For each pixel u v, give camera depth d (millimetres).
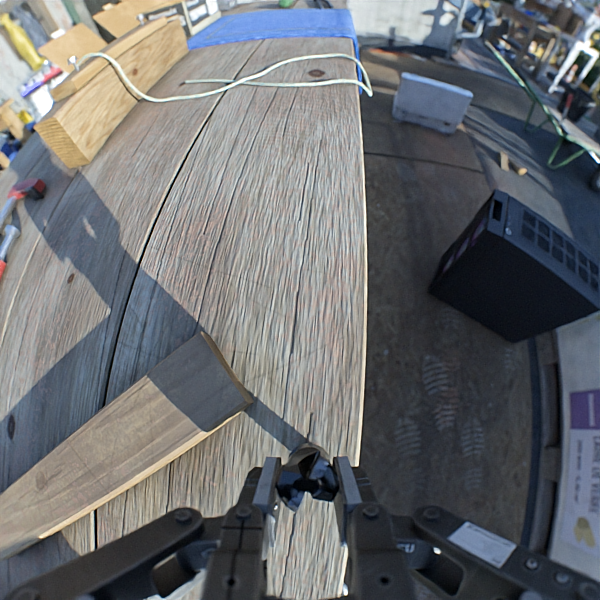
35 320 164
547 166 1431
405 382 917
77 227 201
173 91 296
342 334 156
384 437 843
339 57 317
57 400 138
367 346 977
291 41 359
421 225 1186
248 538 52
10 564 71
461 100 1199
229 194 202
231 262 177
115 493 103
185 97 277
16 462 113
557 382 863
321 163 212
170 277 174
